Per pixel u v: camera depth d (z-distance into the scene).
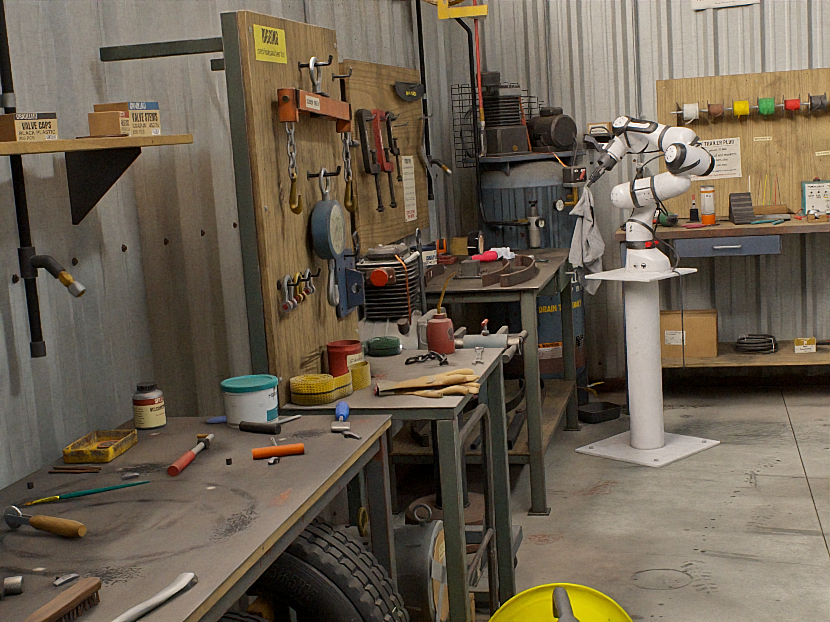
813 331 6.233
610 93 6.284
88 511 1.990
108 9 2.704
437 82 6.030
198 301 3.172
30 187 2.341
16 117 2.052
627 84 6.250
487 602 3.393
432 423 4.225
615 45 6.220
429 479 5.050
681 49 6.167
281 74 2.737
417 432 4.700
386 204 4.857
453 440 2.583
